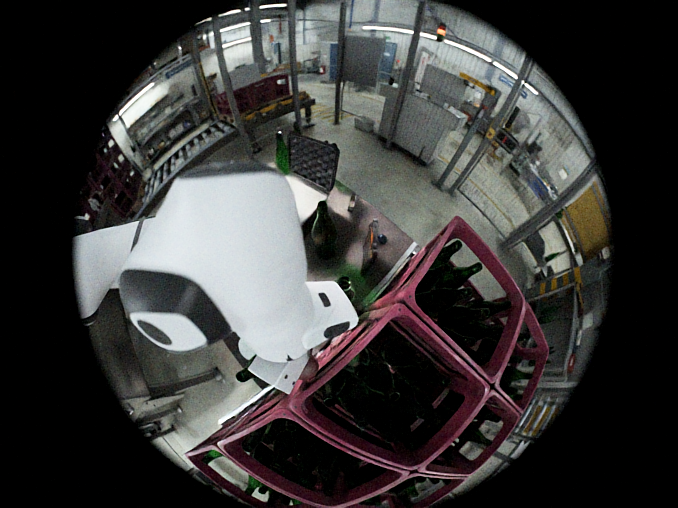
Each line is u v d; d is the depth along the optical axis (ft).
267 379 0.460
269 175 0.244
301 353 0.484
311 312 0.484
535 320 0.889
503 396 0.612
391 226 2.566
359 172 5.929
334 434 0.613
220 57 1.374
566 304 1.795
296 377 0.621
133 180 2.531
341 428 0.728
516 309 1.030
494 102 2.048
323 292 0.616
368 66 3.772
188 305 0.199
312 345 0.498
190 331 0.212
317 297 0.589
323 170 2.015
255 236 0.241
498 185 7.026
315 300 0.573
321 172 2.055
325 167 1.925
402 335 1.414
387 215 5.214
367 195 5.486
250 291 0.270
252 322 0.327
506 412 0.598
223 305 0.269
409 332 1.405
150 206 3.333
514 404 0.506
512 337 0.855
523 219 6.193
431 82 3.178
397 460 0.493
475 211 5.733
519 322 0.893
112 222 1.066
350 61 3.892
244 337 0.371
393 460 0.486
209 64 4.587
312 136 6.916
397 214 5.259
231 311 0.281
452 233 1.434
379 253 2.379
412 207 5.430
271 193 0.247
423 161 5.989
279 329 0.376
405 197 5.586
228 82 2.402
